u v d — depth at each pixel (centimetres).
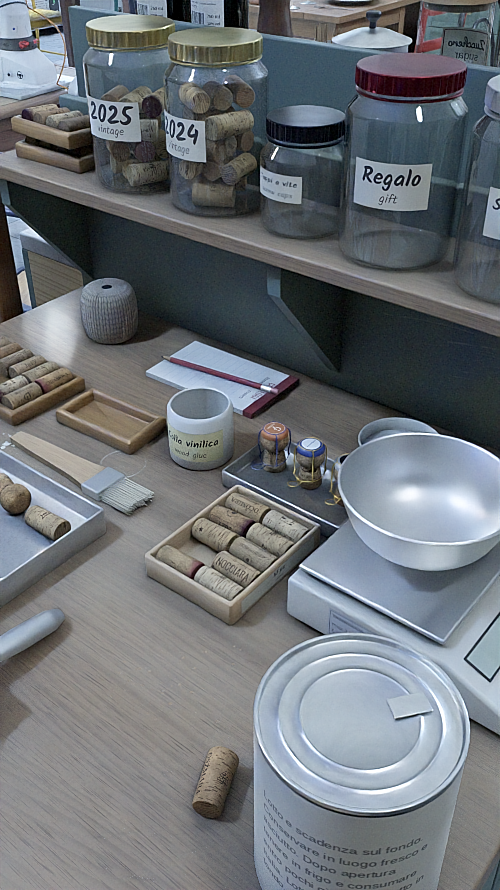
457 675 66.0
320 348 101.2
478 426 97.6
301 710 51.4
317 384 109.4
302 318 95.6
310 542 82.8
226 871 58.6
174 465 95.8
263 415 103.7
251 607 78.0
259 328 112.5
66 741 67.0
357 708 51.6
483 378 94.3
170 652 74.1
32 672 72.5
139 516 88.7
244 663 73.1
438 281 80.0
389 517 76.5
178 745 66.6
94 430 99.1
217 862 59.1
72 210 121.7
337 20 393.0
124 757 65.8
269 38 101.7
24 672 72.5
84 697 70.4
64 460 95.2
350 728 50.5
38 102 280.1
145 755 65.9
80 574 81.9
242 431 101.0
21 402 103.0
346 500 69.7
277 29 108.8
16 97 278.8
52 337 120.1
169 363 112.6
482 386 94.8
